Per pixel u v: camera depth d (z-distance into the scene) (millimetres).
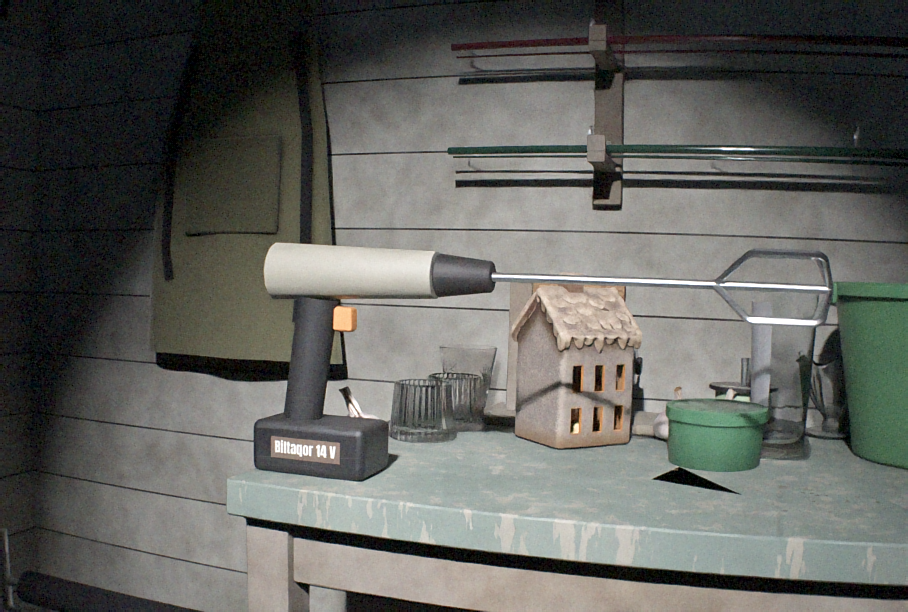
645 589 690
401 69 1324
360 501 733
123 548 1533
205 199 1336
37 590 1263
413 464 873
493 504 723
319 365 815
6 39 1456
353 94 1351
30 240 1570
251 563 793
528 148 1165
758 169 1167
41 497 1594
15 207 1525
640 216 1222
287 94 1309
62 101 1541
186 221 1349
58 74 1543
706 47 1180
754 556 633
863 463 901
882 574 602
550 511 704
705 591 675
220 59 1346
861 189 1123
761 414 866
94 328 1530
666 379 1219
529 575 720
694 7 1182
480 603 735
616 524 669
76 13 1527
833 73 1126
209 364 1452
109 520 1540
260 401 1423
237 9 1333
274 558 785
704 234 1195
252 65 1322
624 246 1231
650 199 1216
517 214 1277
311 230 1305
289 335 1316
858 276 1130
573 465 889
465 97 1294
